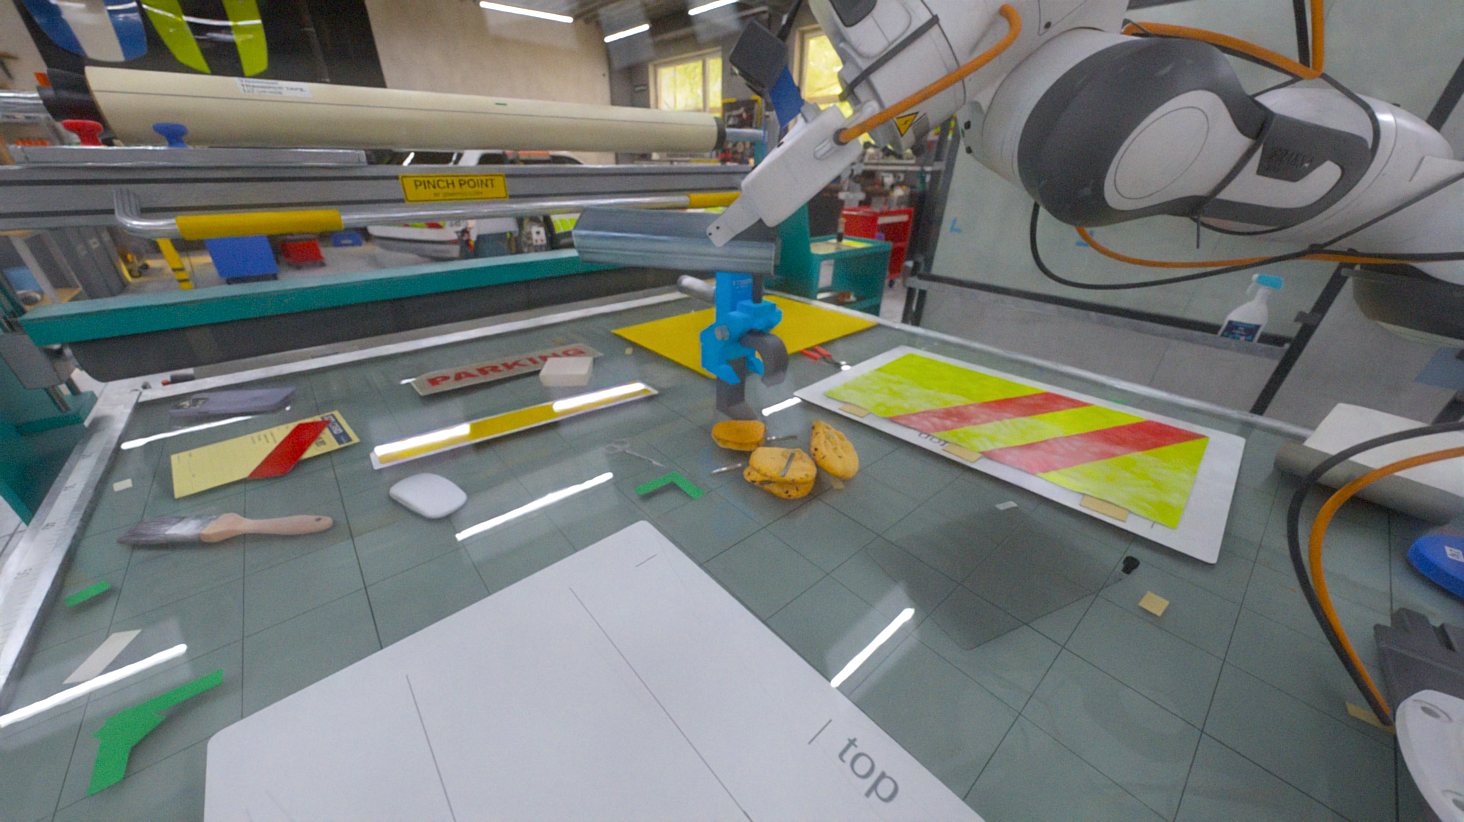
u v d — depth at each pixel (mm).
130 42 6597
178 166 756
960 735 393
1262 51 358
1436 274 387
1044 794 357
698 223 415
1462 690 370
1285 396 2116
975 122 373
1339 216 396
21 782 358
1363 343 1915
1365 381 1939
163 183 751
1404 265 403
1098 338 2564
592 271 1242
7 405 742
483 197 1033
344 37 7905
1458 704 351
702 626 464
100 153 684
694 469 725
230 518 581
